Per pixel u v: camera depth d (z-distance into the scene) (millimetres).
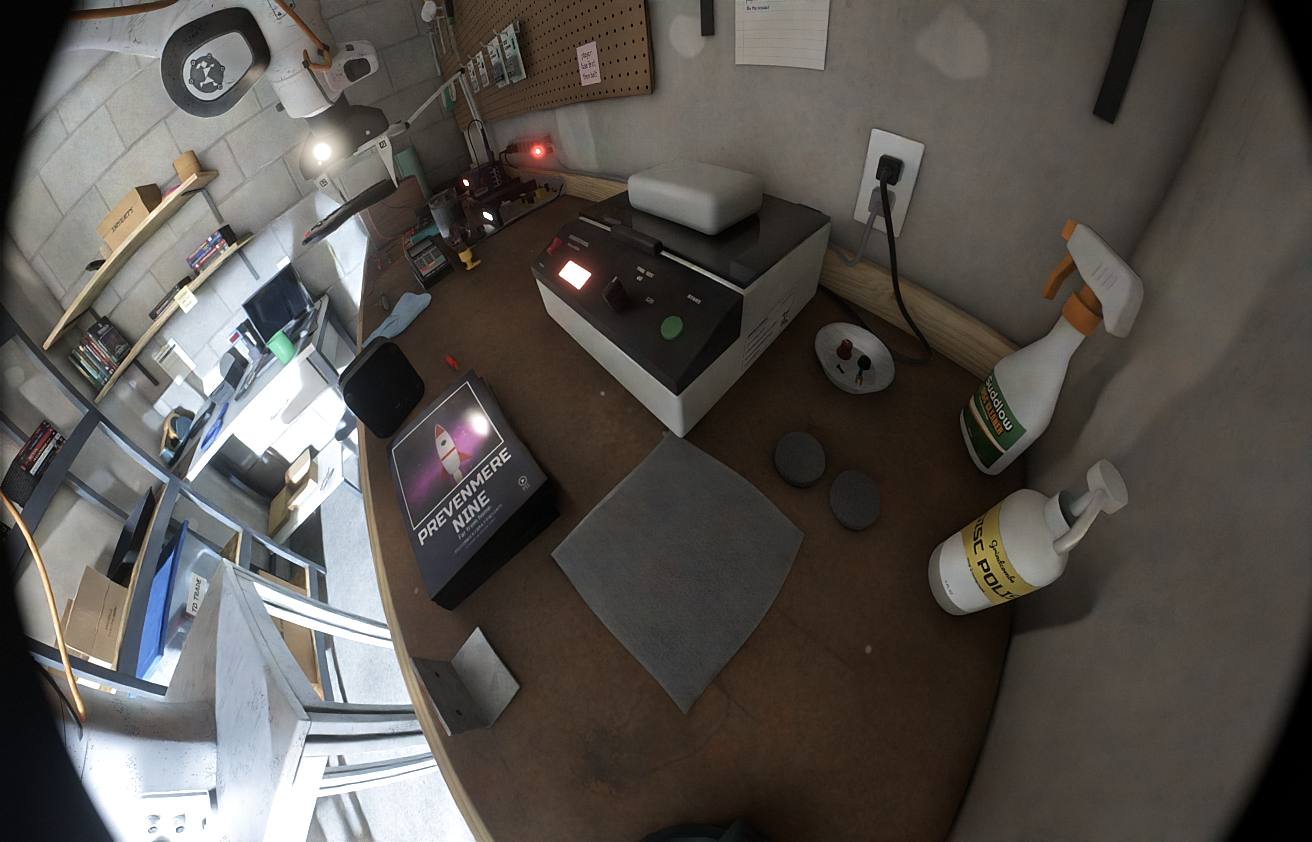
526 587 222
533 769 138
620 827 117
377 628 434
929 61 200
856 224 374
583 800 127
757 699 166
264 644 142
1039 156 165
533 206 776
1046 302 220
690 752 148
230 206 509
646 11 367
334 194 270
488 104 864
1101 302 109
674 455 292
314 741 114
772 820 114
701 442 299
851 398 316
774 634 192
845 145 325
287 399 704
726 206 292
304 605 289
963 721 122
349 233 1020
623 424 318
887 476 256
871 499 233
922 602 184
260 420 626
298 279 812
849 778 122
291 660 162
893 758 123
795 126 356
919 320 352
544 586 223
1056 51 103
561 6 436
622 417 324
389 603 202
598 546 242
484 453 255
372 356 282
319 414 1161
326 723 132
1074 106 114
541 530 250
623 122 563
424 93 1004
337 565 969
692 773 139
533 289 501
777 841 105
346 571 959
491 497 228
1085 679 66
